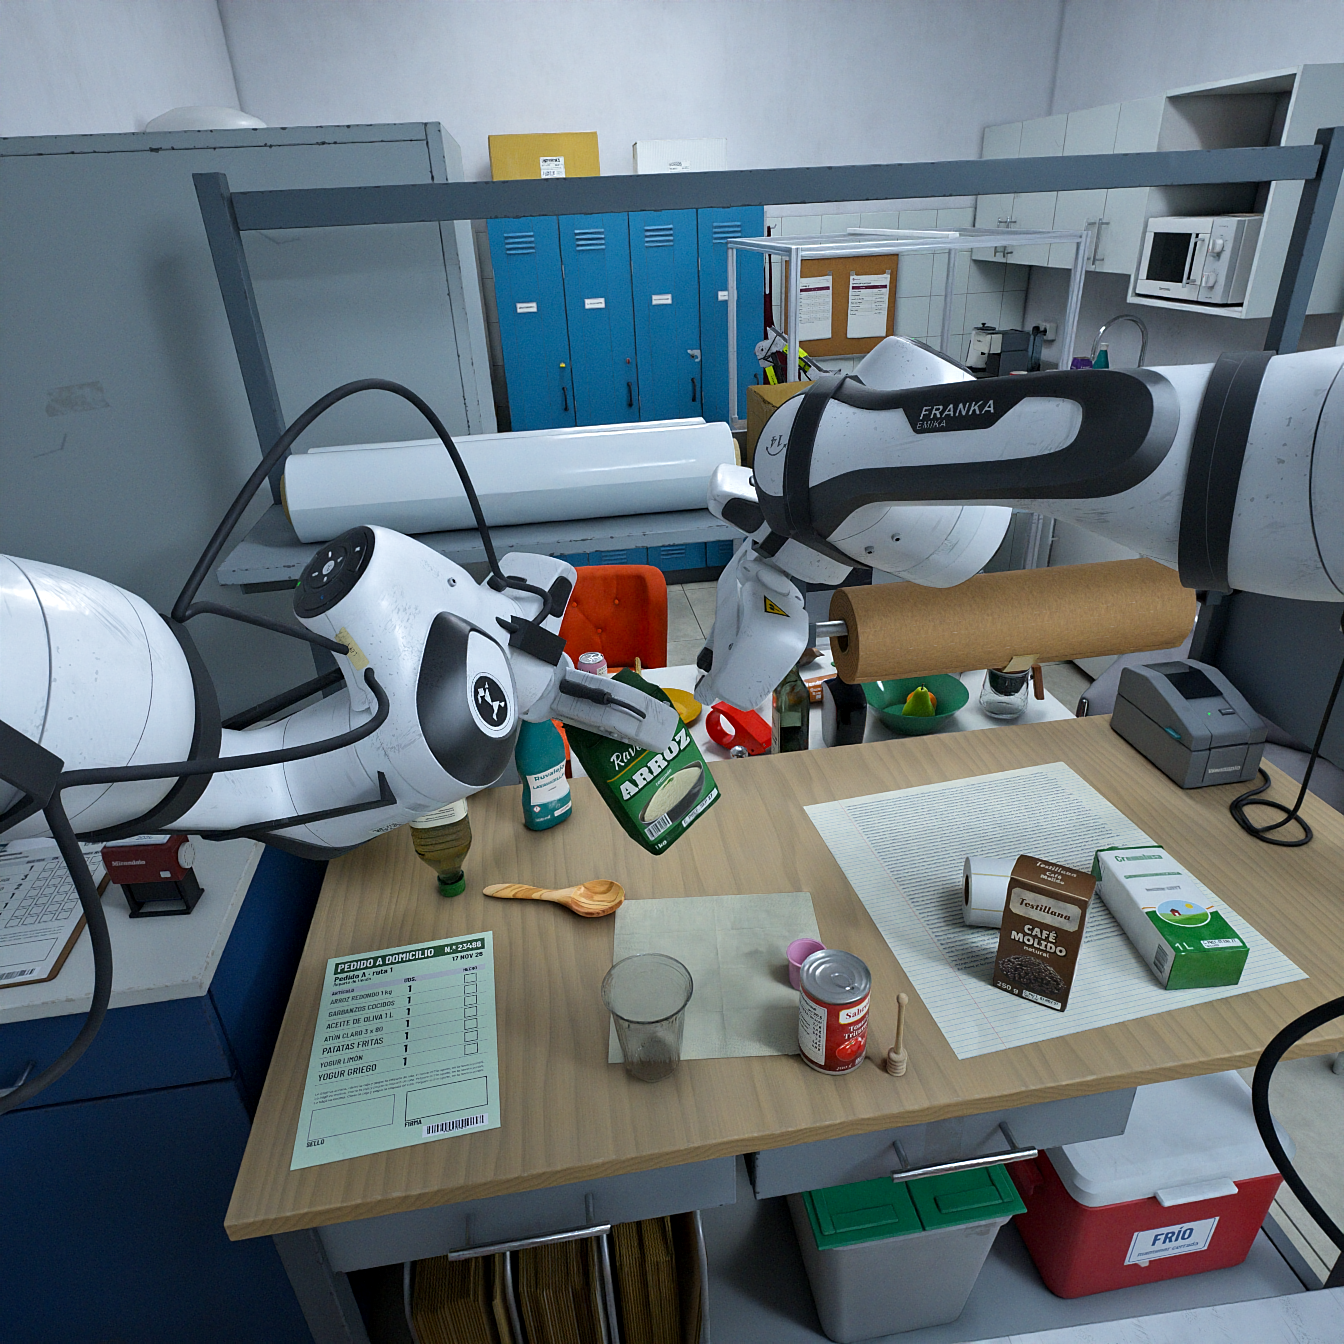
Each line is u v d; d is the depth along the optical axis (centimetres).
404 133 112.2
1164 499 39.8
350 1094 98.6
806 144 431.0
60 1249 118.9
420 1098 97.8
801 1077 98.2
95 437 122.4
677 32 403.2
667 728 70.1
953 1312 139.7
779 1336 141.4
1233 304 295.7
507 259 387.9
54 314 115.2
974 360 472.5
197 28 346.3
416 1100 97.6
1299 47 299.6
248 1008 116.6
